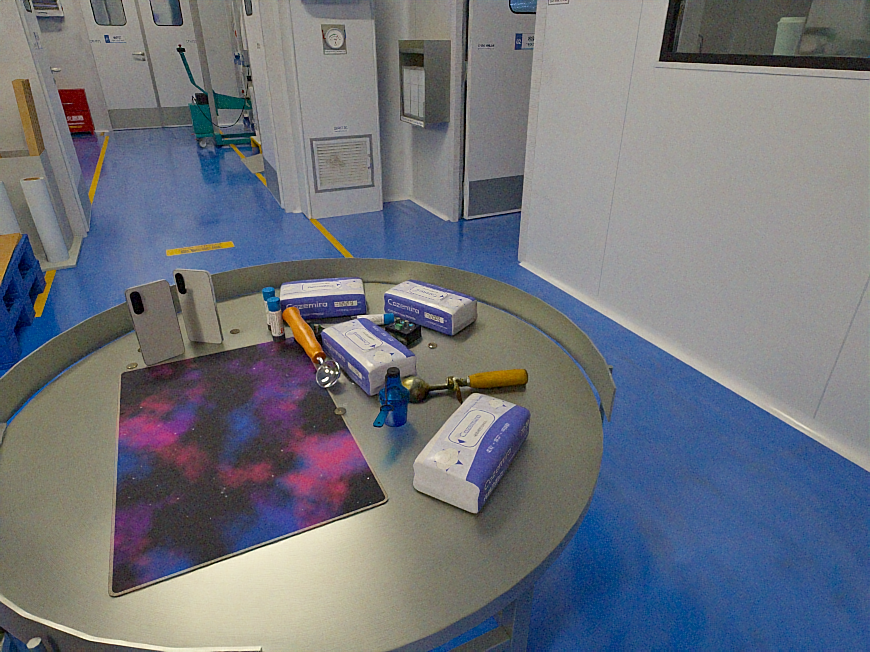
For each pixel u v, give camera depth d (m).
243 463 0.820
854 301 1.762
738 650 1.269
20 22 3.262
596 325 2.704
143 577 0.647
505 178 4.260
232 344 1.142
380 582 0.644
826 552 1.512
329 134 4.064
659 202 2.388
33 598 0.625
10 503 0.752
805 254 1.871
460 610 0.612
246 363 1.072
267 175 4.950
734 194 2.063
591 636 1.298
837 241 1.772
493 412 0.831
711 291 2.240
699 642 1.286
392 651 0.575
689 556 1.499
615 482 1.748
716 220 2.154
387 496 0.761
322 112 3.977
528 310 1.229
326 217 4.319
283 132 4.160
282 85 4.024
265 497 0.759
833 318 1.831
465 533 0.708
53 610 0.612
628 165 2.505
